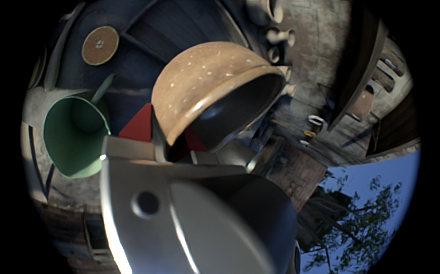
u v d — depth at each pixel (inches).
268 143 107.06
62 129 2.81
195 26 7.56
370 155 10.64
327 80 16.03
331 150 42.42
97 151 5.07
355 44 5.15
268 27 12.48
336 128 26.71
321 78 16.93
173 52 7.93
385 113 6.73
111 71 5.47
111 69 5.39
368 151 11.81
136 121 2.02
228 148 18.51
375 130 10.52
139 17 3.62
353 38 4.69
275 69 2.17
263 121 56.55
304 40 12.12
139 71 7.15
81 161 3.91
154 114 2.67
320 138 42.12
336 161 47.95
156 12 4.75
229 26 8.73
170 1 4.64
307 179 80.29
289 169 90.99
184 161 2.80
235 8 7.92
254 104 5.53
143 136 1.99
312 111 30.38
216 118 6.50
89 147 5.00
